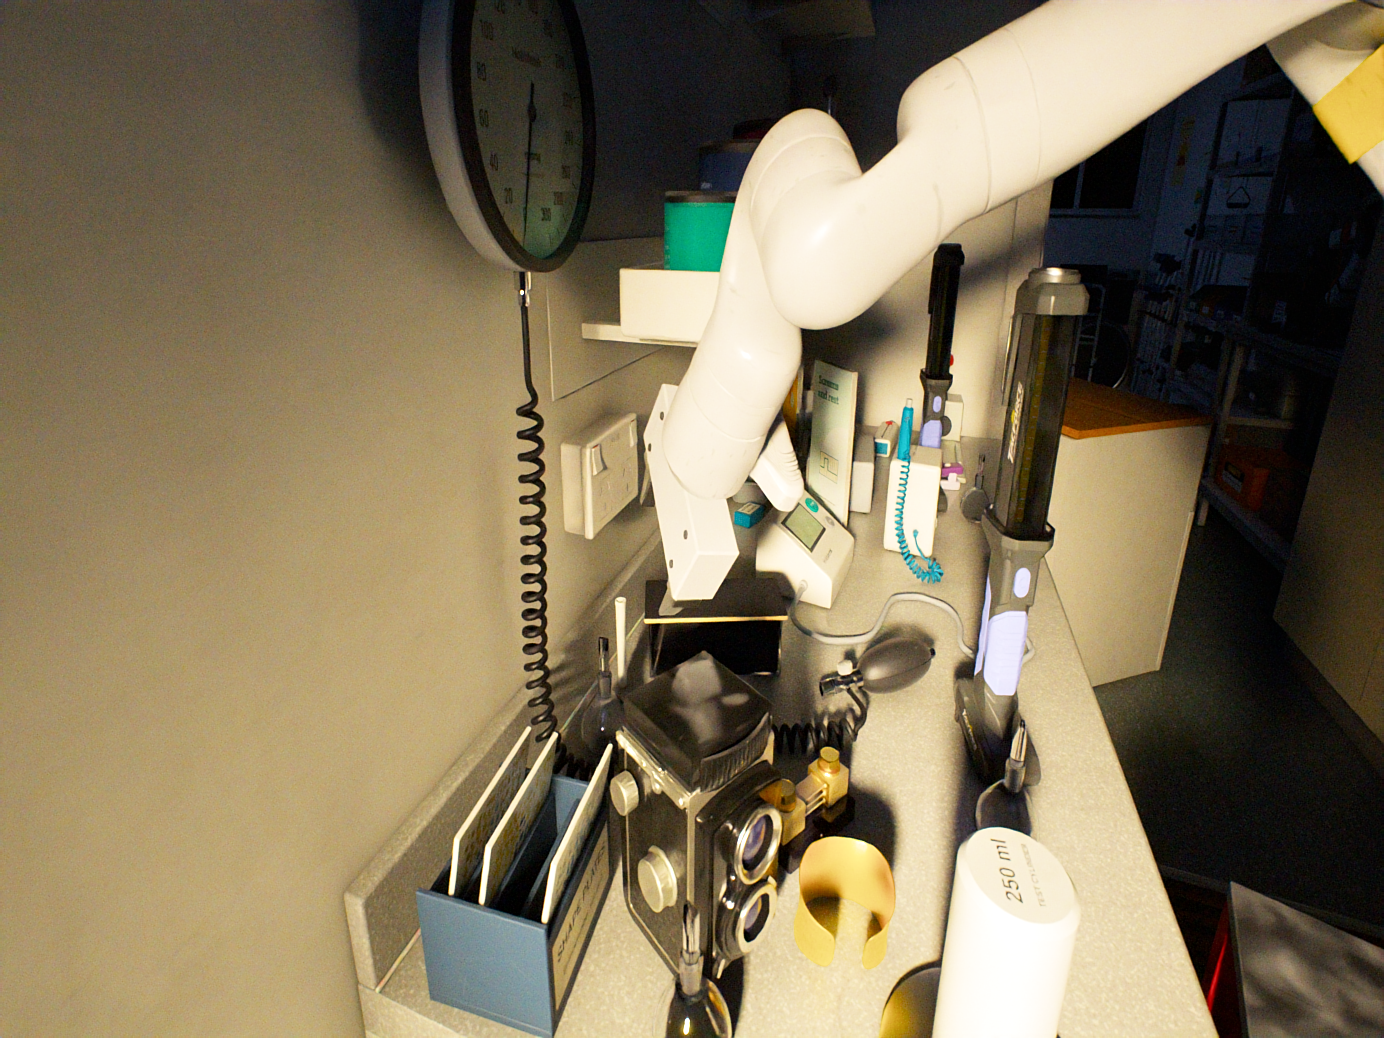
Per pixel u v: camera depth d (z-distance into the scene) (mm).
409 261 414
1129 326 6149
